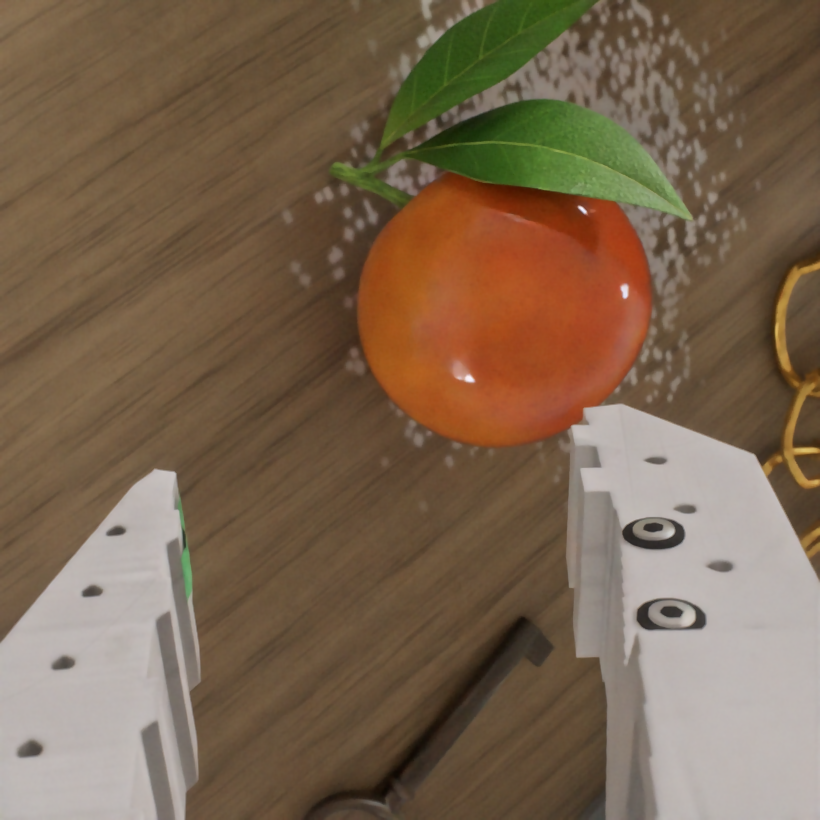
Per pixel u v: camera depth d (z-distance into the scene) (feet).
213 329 0.701
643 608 0.293
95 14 0.603
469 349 0.629
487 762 0.960
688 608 0.291
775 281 0.978
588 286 0.629
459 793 0.953
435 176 0.756
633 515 0.340
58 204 0.625
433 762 0.893
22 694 0.278
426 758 0.891
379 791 0.900
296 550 0.785
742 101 0.892
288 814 0.855
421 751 0.894
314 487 0.778
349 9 0.685
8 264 0.620
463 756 0.941
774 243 0.963
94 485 0.688
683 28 0.835
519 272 0.620
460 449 0.838
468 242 0.627
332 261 0.731
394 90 0.719
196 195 0.669
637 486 0.357
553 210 0.633
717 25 0.853
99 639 0.299
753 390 1.005
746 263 0.950
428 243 0.638
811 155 0.957
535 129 0.653
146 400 0.691
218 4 0.640
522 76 0.767
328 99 0.696
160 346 0.685
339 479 0.787
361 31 0.694
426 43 0.719
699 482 0.359
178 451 0.713
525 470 0.881
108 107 0.624
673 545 0.322
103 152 0.630
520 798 0.999
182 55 0.638
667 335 0.923
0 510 0.659
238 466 0.740
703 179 0.893
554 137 0.645
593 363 0.643
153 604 0.314
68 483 0.678
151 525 0.354
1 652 0.295
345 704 0.852
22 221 0.617
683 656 0.226
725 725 0.209
